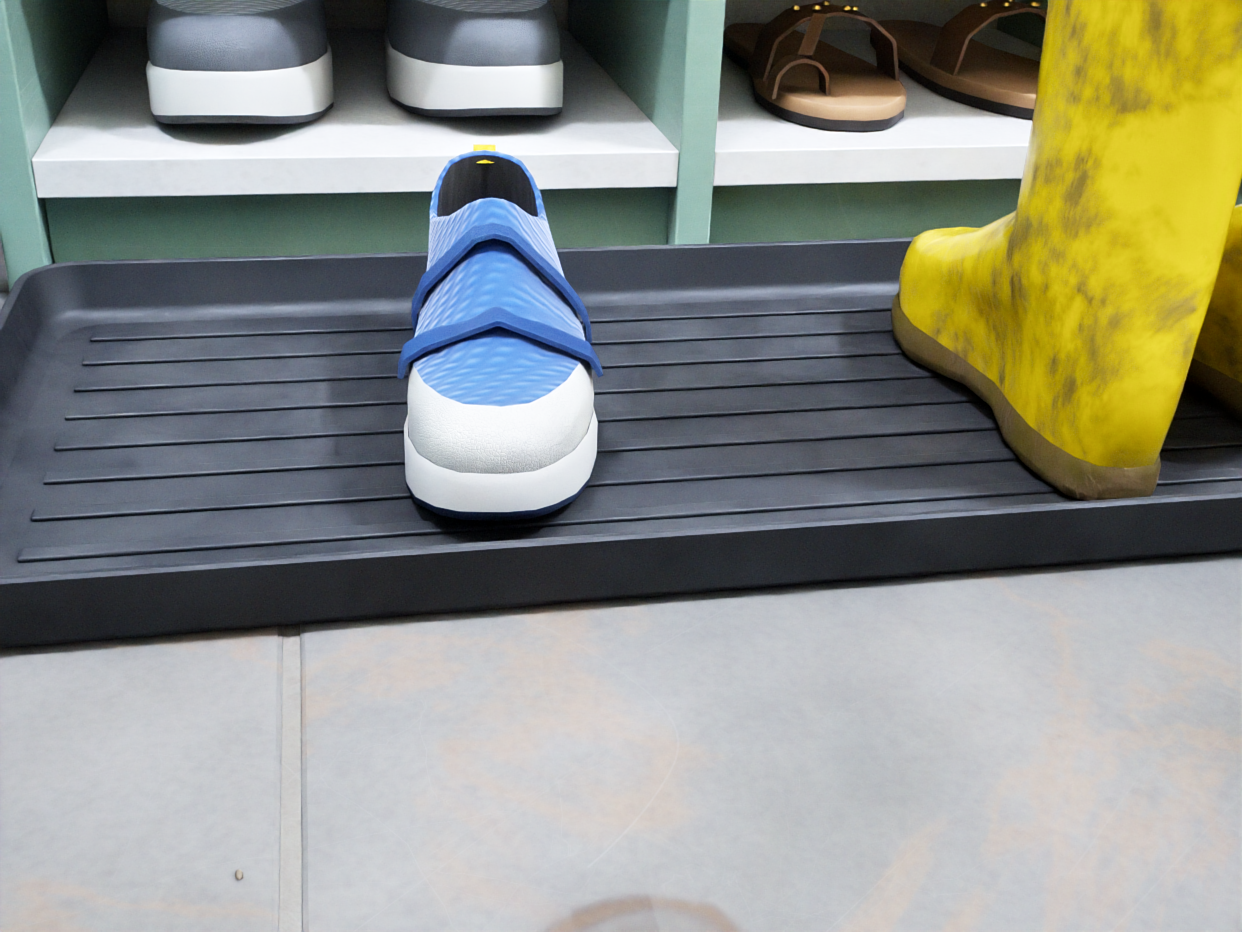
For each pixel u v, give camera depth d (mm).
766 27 844
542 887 355
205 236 721
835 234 790
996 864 369
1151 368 506
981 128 802
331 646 445
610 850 368
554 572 456
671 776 395
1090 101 485
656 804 384
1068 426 533
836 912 351
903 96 807
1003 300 563
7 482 525
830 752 407
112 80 827
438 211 616
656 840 372
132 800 379
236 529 500
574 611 468
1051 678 444
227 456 550
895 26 1008
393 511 516
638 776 395
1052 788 397
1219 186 485
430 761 397
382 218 735
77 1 841
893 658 451
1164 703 435
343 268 688
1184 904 359
